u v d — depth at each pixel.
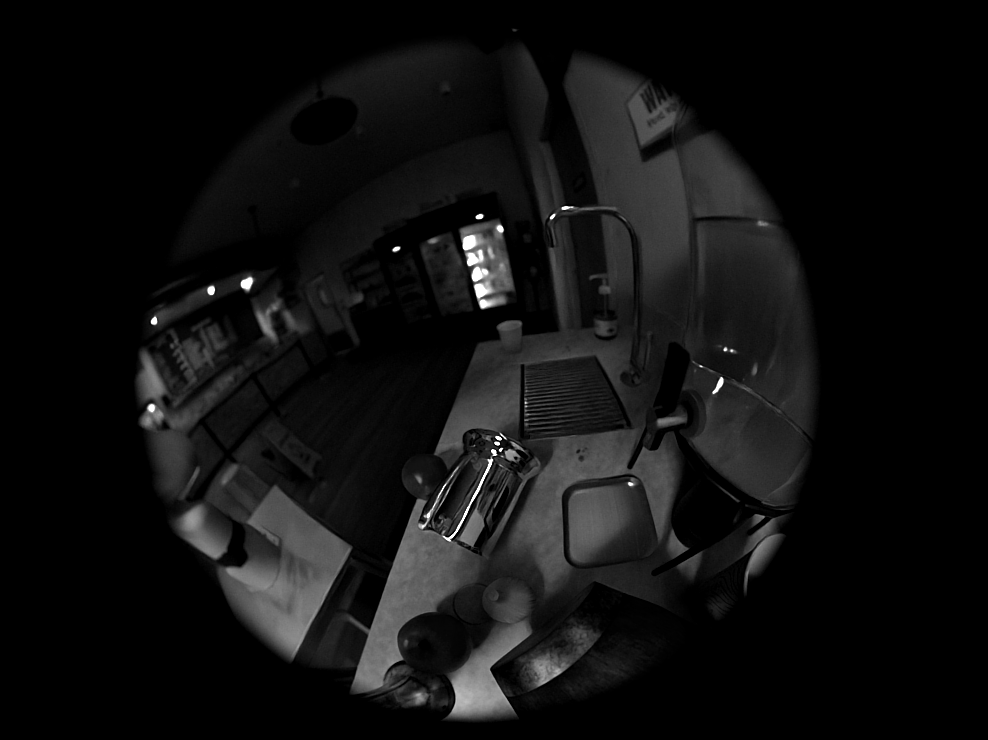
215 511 0.178
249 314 4.401
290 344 4.085
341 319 4.549
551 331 2.942
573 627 0.063
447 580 0.184
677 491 0.187
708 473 0.085
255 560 0.201
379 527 1.098
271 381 3.506
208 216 0.876
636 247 0.256
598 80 0.175
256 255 2.467
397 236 2.740
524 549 0.203
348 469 1.591
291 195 1.888
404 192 2.891
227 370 3.676
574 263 1.506
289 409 3.052
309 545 0.308
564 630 0.063
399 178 2.735
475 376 0.566
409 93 0.957
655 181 0.270
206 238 1.156
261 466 1.799
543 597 0.148
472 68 0.732
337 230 3.356
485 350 0.688
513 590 0.137
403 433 1.862
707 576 0.085
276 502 0.418
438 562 0.206
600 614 0.067
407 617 0.143
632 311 0.567
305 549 0.298
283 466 1.465
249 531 0.240
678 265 0.322
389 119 1.309
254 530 0.277
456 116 1.593
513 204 2.841
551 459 0.304
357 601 0.526
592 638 0.052
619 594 0.082
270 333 5.240
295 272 3.963
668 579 0.109
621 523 0.189
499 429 0.387
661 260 0.382
